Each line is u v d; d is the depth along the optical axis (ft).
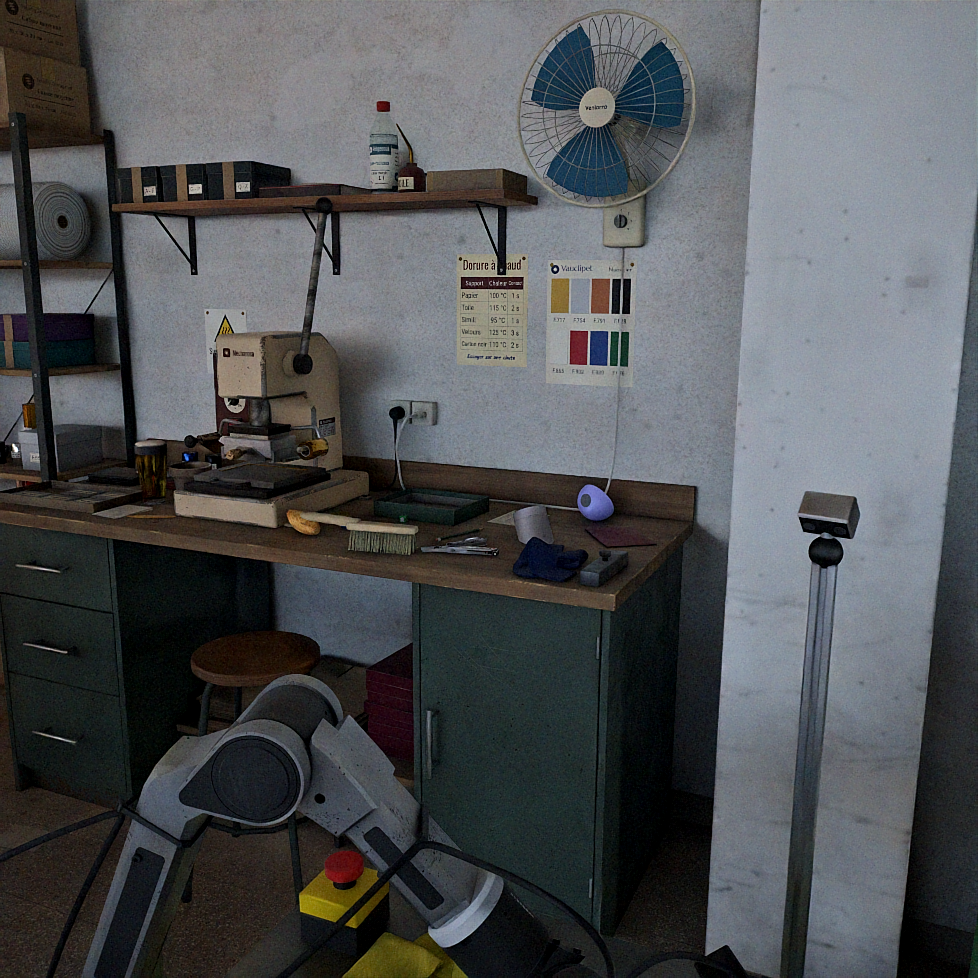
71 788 9.011
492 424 8.782
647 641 7.277
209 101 9.384
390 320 9.014
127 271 10.195
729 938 6.416
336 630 9.943
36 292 9.207
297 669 7.215
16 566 8.351
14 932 7.148
